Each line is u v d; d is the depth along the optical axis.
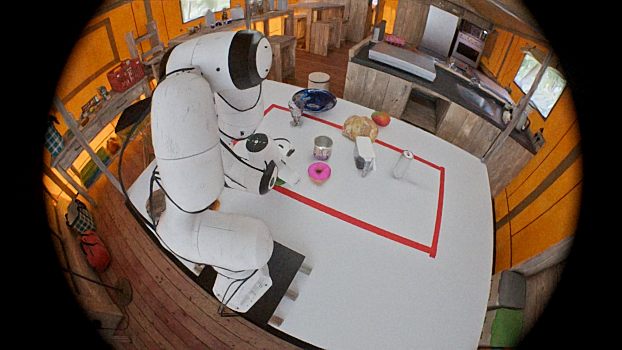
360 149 0.904
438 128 1.649
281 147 0.715
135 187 0.816
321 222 0.795
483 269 0.634
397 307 0.581
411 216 0.821
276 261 0.654
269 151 0.584
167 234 0.300
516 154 1.254
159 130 0.207
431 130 1.725
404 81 1.508
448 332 0.481
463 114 1.398
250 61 0.247
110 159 1.625
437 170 0.996
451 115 1.475
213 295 0.579
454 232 0.766
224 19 2.415
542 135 1.017
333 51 4.143
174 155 0.222
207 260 0.315
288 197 0.857
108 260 1.080
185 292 1.167
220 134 0.466
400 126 1.204
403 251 0.722
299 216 0.806
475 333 0.446
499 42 1.988
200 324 1.029
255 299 0.555
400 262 0.694
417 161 1.026
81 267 0.784
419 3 2.815
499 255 1.292
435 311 0.551
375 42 1.871
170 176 0.235
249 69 0.254
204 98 0.231
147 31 1.662
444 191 0.910
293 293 0.592
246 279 0.454
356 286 0.639
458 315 0.521
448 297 0.581
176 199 0.252
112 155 1.676
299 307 0.586
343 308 0.588
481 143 1.455
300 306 0.589
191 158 0.236
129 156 1.973
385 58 1.484
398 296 0.608
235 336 1.022
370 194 0.885
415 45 3.593
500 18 1.568
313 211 0.823
